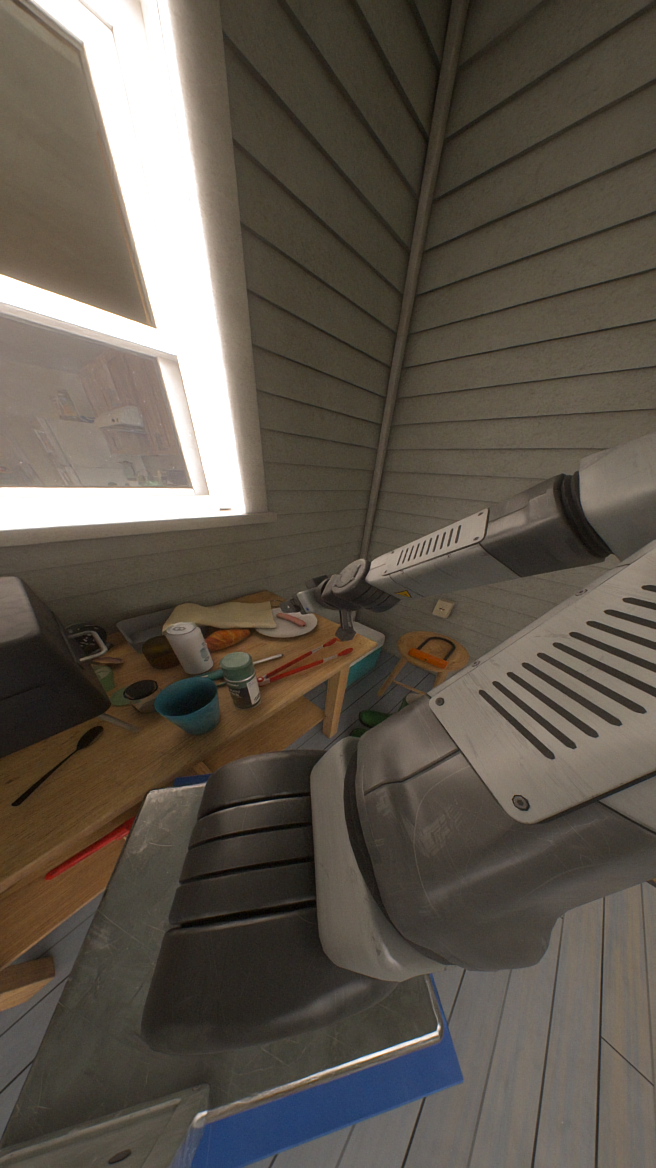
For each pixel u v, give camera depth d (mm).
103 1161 121
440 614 1315
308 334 718
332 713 1012
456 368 863
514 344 753
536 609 1053
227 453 746
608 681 76
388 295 813
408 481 1138
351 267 703
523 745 81
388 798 95
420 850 82
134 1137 131
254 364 668
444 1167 453
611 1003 607
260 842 131
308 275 651
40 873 619
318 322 713
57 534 549
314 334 729
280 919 109
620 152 538
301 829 137
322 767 143
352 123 563
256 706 544
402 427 1054
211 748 458
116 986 183
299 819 141
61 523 575
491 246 700
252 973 97
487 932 74
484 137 631
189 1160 124
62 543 598
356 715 1293
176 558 792
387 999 184
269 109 480
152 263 504
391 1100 246
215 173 460
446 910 73
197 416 672
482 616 1211
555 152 585
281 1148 226
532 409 793
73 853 653
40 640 308
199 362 620
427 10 546
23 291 432
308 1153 457
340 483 1087
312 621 841
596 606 92
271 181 529
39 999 572
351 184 612
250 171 503
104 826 705
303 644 747
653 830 58
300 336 706
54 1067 157
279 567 1102
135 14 377
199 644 566
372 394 970
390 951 79
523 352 755
